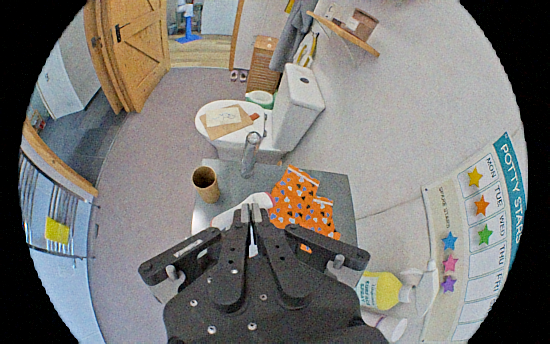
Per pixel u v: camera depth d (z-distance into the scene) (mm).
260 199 156
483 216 69
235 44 1459
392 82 280
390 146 311
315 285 55
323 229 372
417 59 182
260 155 1037
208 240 82
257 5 997
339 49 499
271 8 1041
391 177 305
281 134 802
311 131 774
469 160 109
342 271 69
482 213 70
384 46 270
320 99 632
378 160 351
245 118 905
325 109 641
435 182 185
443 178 167
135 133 1128
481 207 74
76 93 634
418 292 119
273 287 55
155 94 1376
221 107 918
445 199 159
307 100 600
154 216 929
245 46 1511
